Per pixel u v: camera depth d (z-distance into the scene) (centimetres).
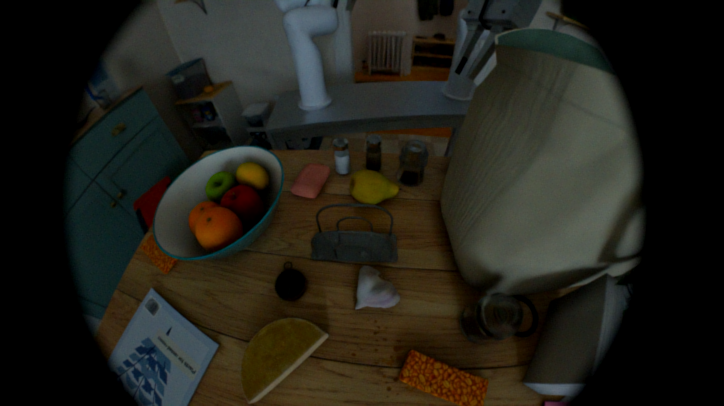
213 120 165.2
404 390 23.1
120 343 24.7
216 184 38.7
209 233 28.0
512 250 21.0
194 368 24.1
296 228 39.9
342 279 33.4
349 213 41.5
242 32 128.4
